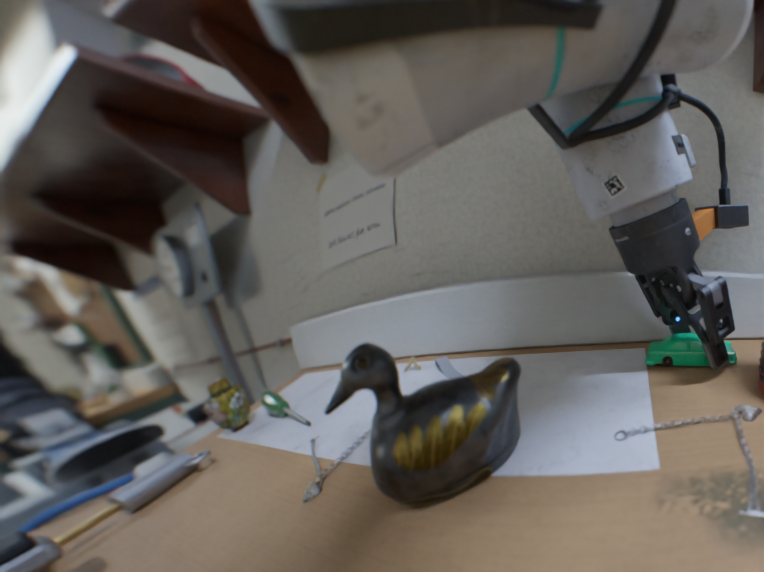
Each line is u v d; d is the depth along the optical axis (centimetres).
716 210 25.6
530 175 30.5
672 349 31.2
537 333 34.4
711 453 19.6
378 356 9.4
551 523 13.1
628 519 14.1
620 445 19.5
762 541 13.2
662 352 31.0
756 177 37.6
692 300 26.5
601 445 19.3
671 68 11.4
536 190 31.7
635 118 14.7
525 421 20.9
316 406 15.4
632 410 23.7
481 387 14.7
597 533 13.1
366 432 14.7
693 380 29.4
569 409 23.0
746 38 26.8
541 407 22.9
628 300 35.7
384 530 9.0
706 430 22.0
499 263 34.4
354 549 6.8
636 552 12.3
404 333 28.6
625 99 14.3
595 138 14.9
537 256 35.6
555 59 6.7
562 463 17.3
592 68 8.4
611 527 13.5
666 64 10.7
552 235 35.0
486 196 29.9
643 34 7.6
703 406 25.1
